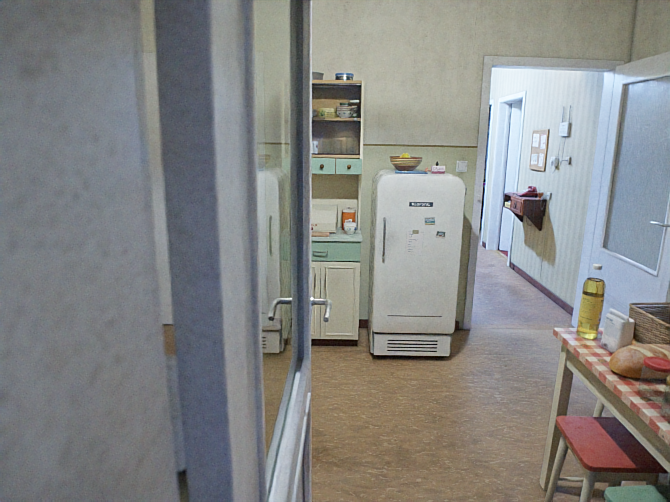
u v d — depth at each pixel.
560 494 1.926
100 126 0.212
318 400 2.644
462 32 3.176
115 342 0.231
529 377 2.928
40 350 0.172
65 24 0.182
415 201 2.843
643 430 1.316
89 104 0.202
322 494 1.926
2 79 0.148
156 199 3.436
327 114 3.186
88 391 0.206
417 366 3.066
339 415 2.501
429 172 3.071
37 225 0.169
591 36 3.163
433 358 3.183
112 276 0.227
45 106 0.171
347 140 3.340
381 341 3.096
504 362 3.131
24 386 0.162
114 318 0.230
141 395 0.262
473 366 3.072
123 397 0.240
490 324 3.794
